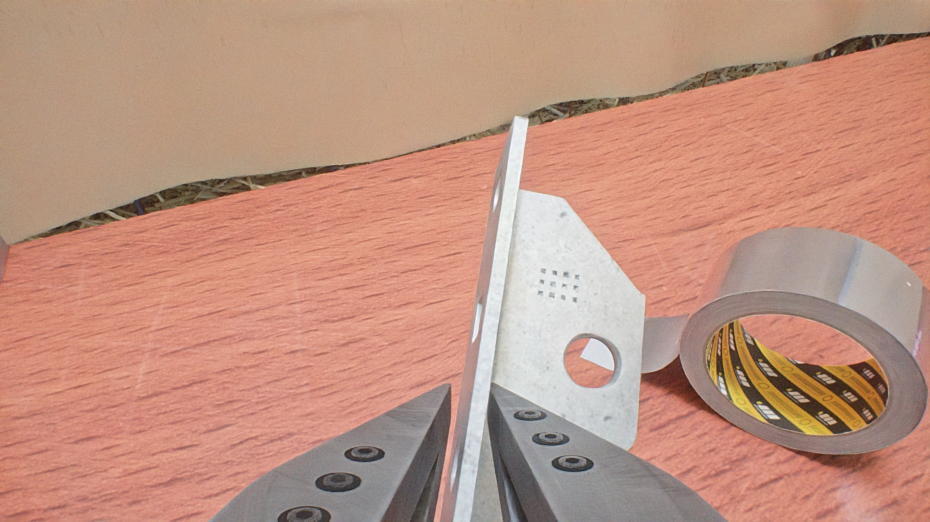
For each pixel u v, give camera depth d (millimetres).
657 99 569
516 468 104
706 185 478
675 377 353
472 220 453
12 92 392
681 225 446
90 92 416
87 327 386
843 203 460
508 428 111
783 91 576
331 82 457
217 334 381
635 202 465
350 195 476
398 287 406
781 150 509
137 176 466
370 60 452
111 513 302
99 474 317
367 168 500
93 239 444
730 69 823
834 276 267
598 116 550
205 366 364
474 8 460
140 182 470
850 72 599
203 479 314
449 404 139
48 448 328
